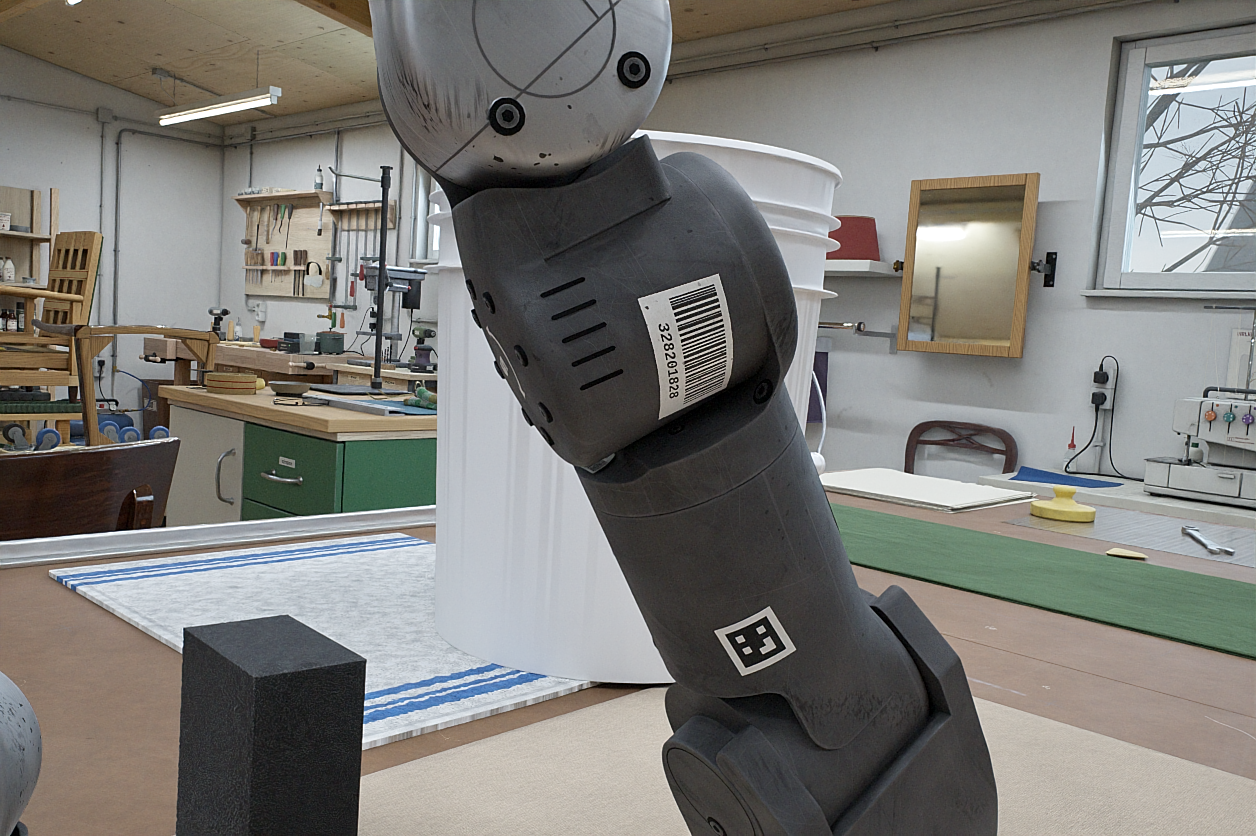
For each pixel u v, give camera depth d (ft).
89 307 17.133
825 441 14.237
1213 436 9.916
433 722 2.026
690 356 0.878
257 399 8.970
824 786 1.020
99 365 24.552
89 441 11.070
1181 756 2.158
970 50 12.763
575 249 0.863
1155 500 9.857
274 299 24.658
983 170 12.662
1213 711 2.454
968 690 1.118
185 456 9.611
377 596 2.902
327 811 1.364
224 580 2.970
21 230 22.845
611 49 0.815
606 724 2.099
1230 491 9.696
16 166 23.168
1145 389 11.437
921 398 13.252
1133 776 2.025
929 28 13.128
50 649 2.352
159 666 2.284
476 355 2.362
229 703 1.342
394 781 1.783
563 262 0.857
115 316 24.786
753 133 15.011
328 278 22.297
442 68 0.785
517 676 2.317
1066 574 3.836
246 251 25.157
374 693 2.160
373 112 21.569
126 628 2.532
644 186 0.880
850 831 1.028
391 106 0.924
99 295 24.563
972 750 1.132
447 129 0.802
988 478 10.770
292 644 1.421
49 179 23.643
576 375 0.843
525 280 0.849
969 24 12.769
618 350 0.851
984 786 1.151
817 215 2.402
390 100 0.877
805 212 2.361
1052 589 3.571
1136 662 2.808
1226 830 1.821
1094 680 2.624
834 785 1.027
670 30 0.841
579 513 2.271
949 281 12.476
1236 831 1.820
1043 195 12.170
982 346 12.182
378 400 9.583
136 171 24.912
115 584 2.861
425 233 20.827
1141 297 11.429
